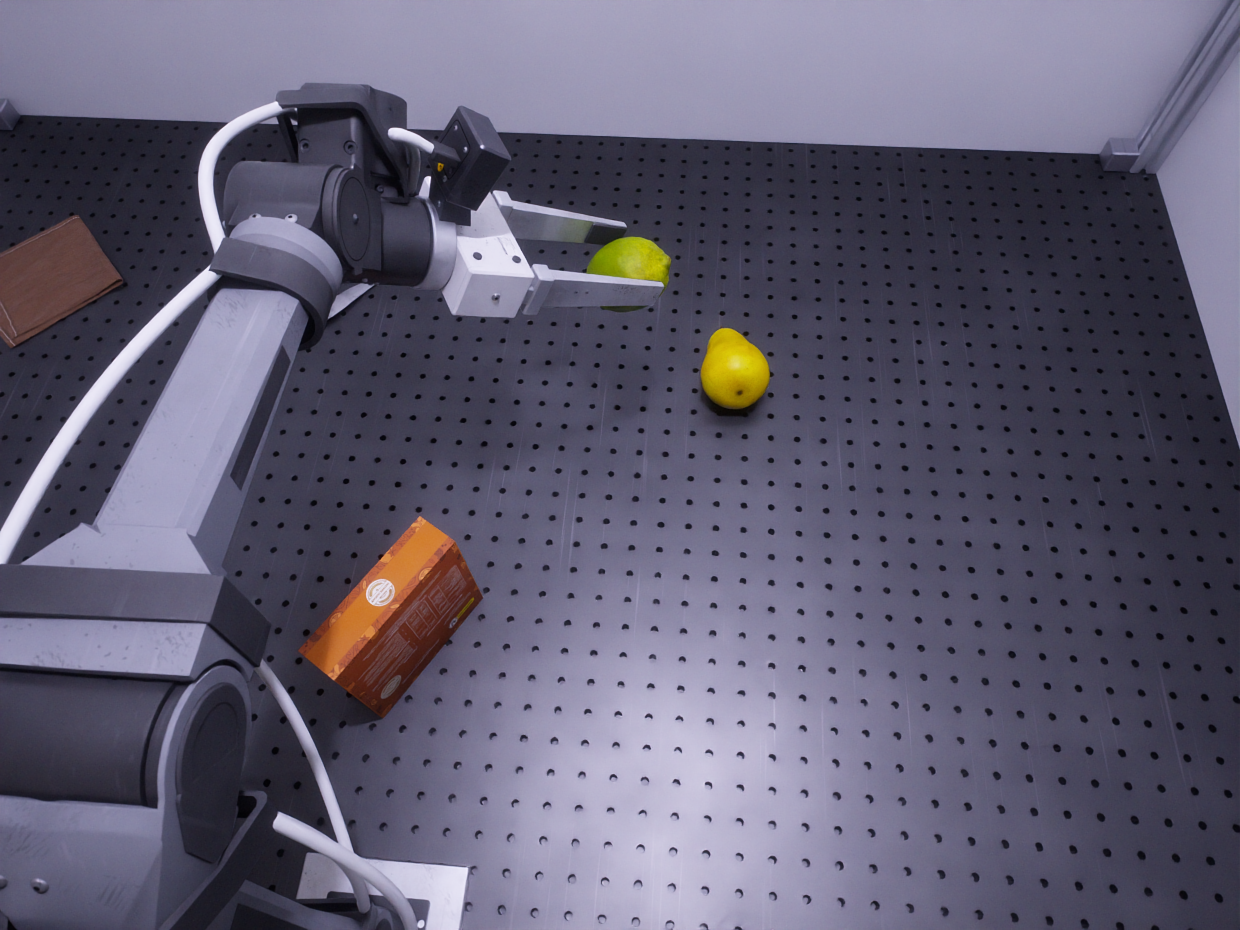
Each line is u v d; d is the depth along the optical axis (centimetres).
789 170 100.3
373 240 48.5
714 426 83.8
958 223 95.7
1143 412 83.4
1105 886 63.9
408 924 43.1
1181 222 92.9
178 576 30.7
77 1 93.3
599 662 72.9
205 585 30.6
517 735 70.2
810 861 65.2
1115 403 84.0
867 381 85.9
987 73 92.2
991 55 90.4
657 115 100.4
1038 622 73.7
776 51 91.9
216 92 102.6
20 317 91.9
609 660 73.0
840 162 100.7
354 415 85.4
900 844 65.6
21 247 96.7
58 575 30.6
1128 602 74.3
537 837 66.4
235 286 40.0
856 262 93.3
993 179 98.8
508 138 104.0
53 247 96.6
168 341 90.5
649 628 74.2
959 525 78.2
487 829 66.8
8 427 85.7
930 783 67.6
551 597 75.8
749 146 102.3
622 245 64.4
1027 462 81.1
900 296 91.0
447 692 72.0
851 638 73.4
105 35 96.8
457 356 88.6
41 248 96.6
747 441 82.9
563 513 79.7
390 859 65.9
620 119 101.3
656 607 75.1
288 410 86.2
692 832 66.3
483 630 74.5
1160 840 65.3
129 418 85.9
